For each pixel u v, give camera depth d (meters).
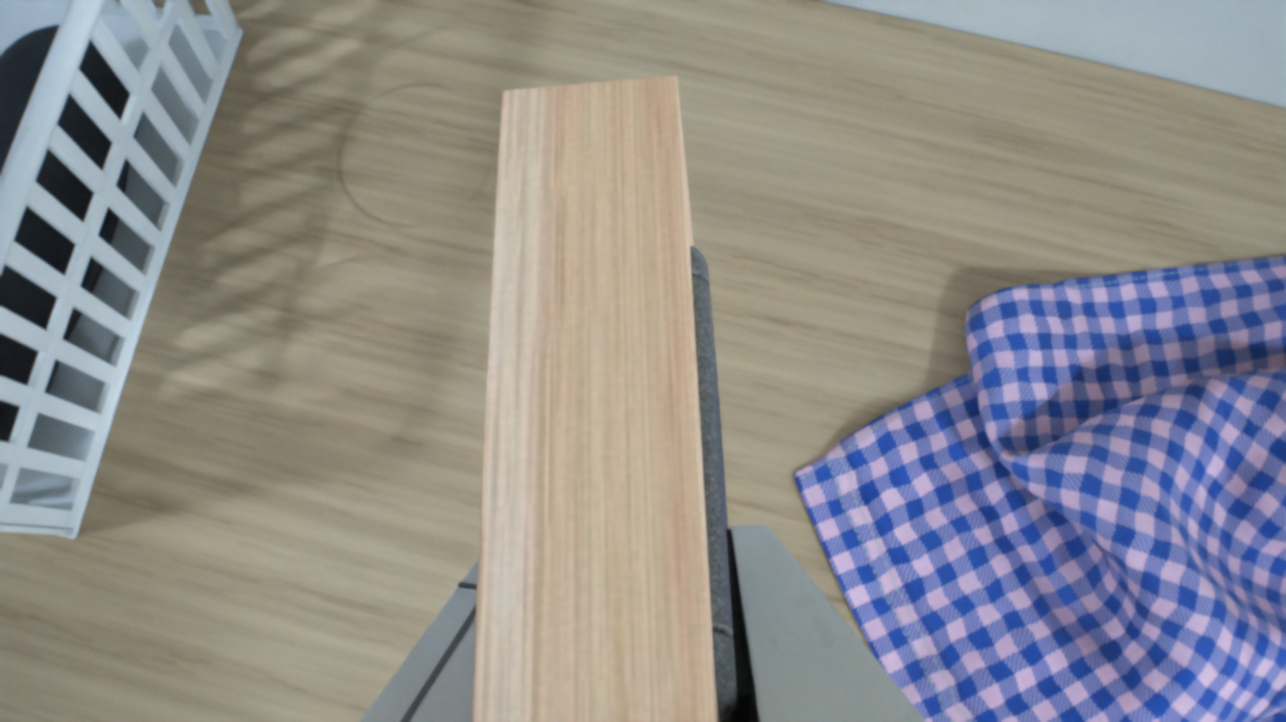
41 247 0.361
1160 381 0.387
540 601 0.121
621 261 0.142
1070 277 0.399
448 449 0.385
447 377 0.391
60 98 0.303
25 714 0.362
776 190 0.408
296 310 0.398
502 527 0.125
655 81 0.157
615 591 0.120
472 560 0.375
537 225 0.146
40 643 0.368
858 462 0.378
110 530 0.378
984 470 0.377
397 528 0.378
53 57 0.302
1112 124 0.415
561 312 0.139
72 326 0.366
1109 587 0.354
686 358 0.134
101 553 0.376
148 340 0.395
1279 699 0.344
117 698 0.363
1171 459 0.343
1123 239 0.403
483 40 0.425
